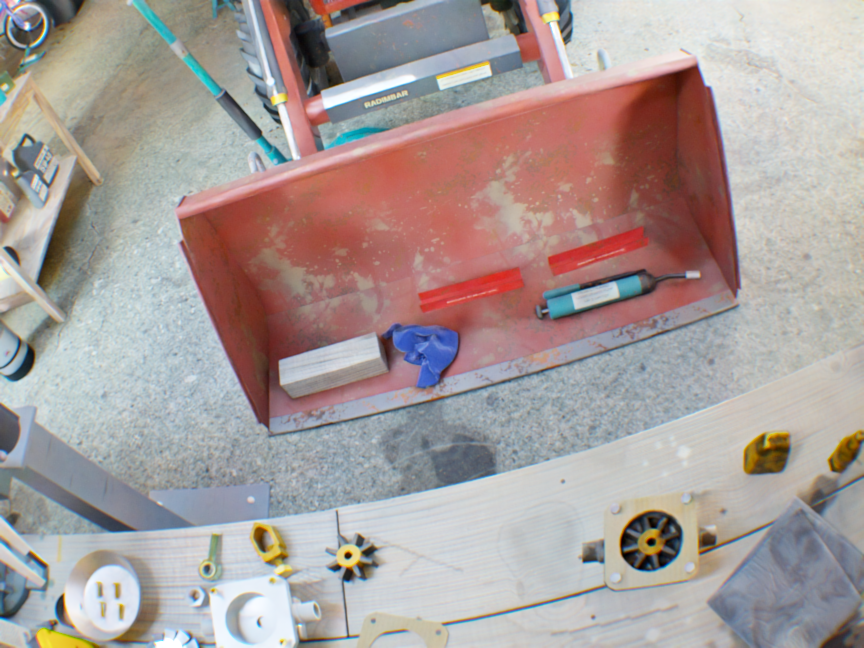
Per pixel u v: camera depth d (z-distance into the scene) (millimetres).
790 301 1523
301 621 645
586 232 1887
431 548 712
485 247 1940
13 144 2567
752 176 1847
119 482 1276
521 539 685
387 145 1527
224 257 1855
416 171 1755
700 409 1437
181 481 1766
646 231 1834
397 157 1713
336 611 686
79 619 717
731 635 508
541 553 665
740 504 611
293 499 1634
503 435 1585
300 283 2020
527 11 1786
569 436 1522
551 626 599
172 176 2841
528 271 1883
